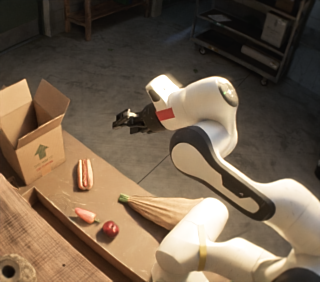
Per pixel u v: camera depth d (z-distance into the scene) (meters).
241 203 0.519
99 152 2.581
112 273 0.974
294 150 2.712
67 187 1.236
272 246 1.958
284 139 2.821
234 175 0.515
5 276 0.365
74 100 3.069
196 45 4.136
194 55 3.905
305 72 3.971
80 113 2.928
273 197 0.495
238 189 0.513
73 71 3.459
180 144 0.552
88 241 1.015
